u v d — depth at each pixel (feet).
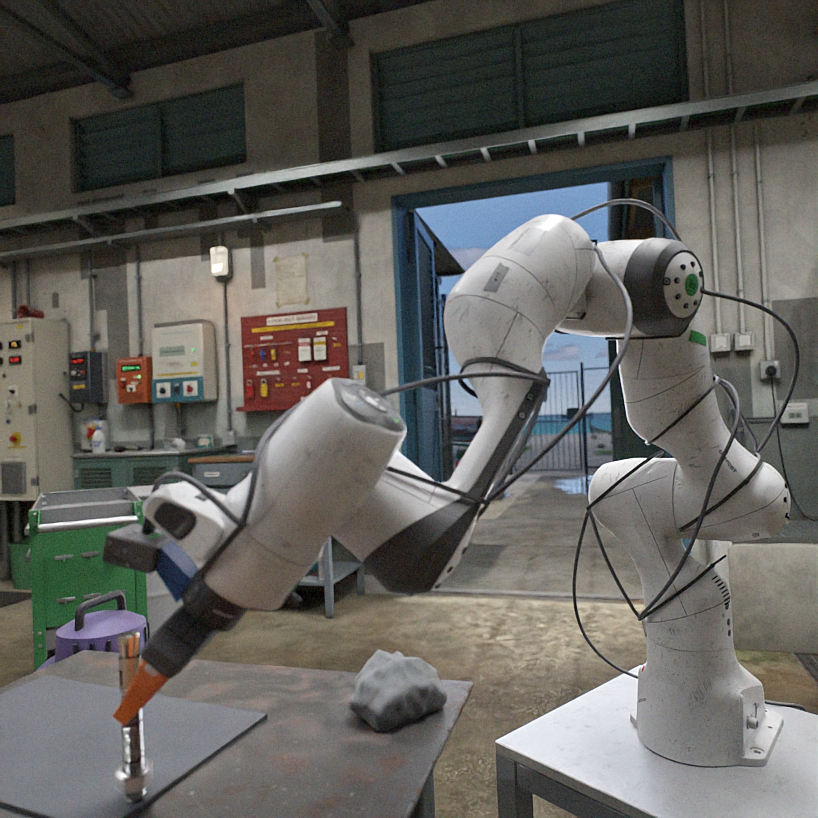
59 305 14.931
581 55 11.800
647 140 11.179
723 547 9.310
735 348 10.671
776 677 7.953
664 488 2.814
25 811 1.701
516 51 12.017
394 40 12.533
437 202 12.691
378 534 1.766
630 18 11.593
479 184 12.024
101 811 1.679
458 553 1.805
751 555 8.875
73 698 2.408
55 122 14.970
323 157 12.974
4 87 14.894
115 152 14.722
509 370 1.996
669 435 2.668
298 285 13.132
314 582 11.253
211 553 1.567
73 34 13.019
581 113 11.761
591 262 2.232
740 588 8.916
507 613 11.029
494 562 14.930
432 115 12.665
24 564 14.118
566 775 2.684
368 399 1.650
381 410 1.624
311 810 1.672
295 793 1.752
